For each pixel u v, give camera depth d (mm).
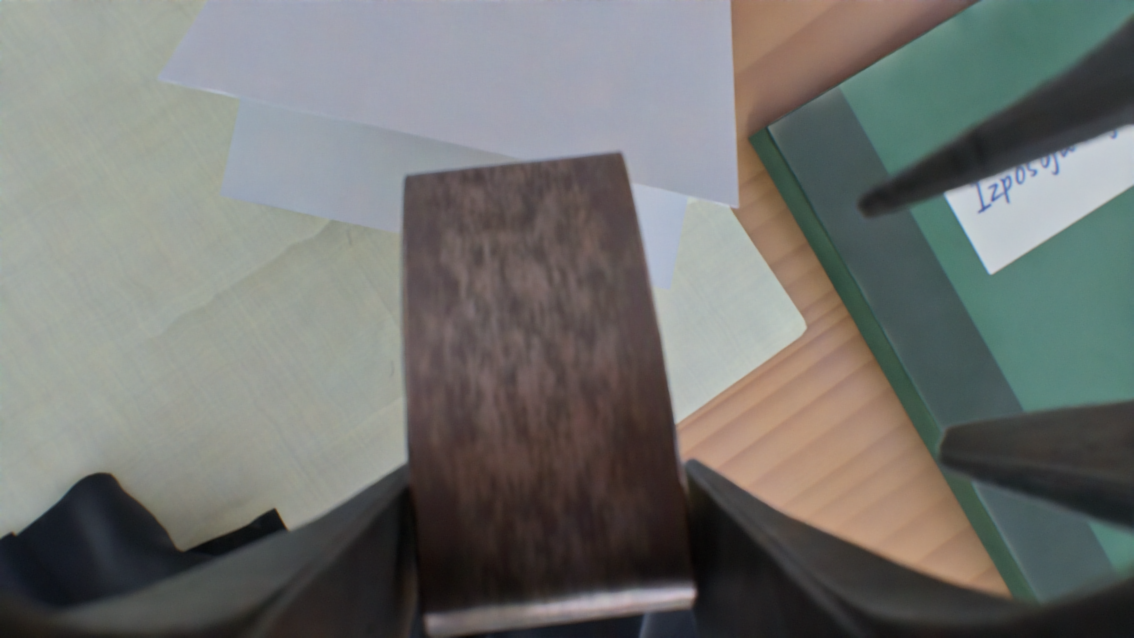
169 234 257
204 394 257
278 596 73
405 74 216
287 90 204
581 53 237
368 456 262
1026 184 272
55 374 252
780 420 278
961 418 268
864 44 283
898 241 266
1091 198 274
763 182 279
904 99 268
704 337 274
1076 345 272
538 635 264
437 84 217
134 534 234
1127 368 274
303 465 260
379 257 263
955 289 268
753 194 278
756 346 276
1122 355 274
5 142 252
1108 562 272
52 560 249
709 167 219
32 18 254
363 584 99
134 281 255
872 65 267
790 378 278
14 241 252
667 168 215
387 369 263
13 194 252
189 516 256
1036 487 90
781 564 83
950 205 269
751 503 106
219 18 214
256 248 259
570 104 223
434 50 225
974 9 271
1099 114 70
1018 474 92
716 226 276
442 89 216
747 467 276
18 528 250
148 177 256
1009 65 272
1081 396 272
